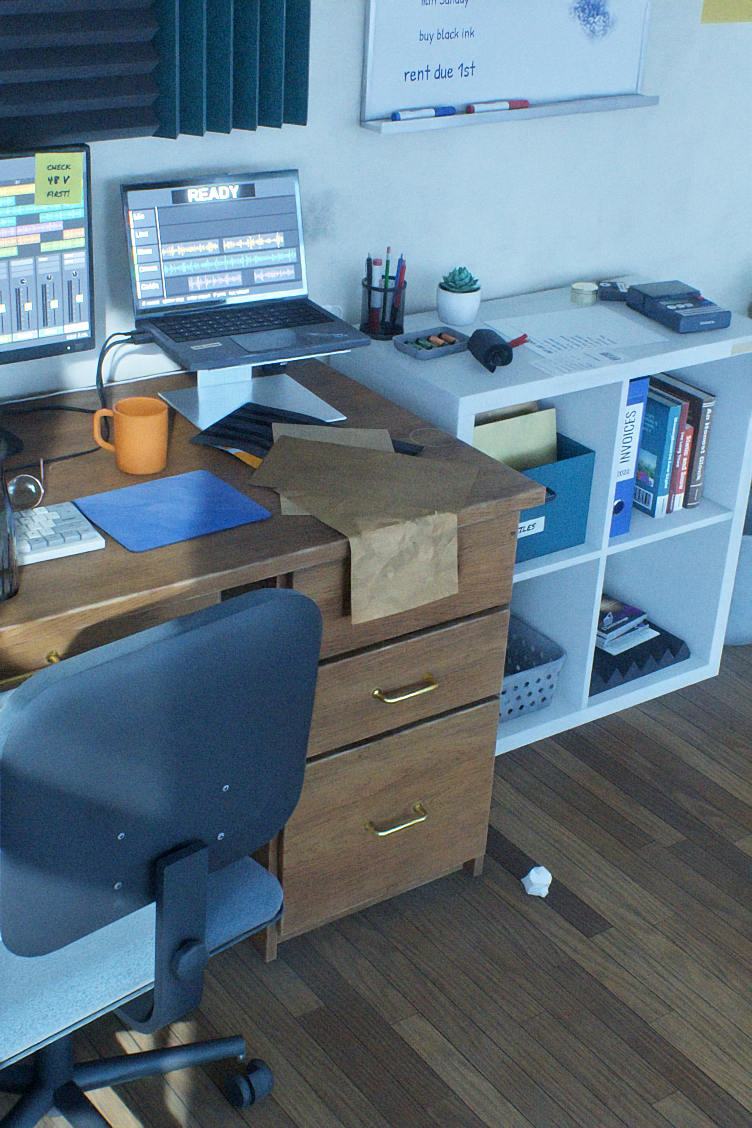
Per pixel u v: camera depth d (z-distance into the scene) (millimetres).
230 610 1726
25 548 2186
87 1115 2158
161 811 1761
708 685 3465
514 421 3053
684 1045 2504
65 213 2477
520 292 3293
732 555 3365
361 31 2834
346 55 2836
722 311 3123
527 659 3340
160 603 2161
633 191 3362
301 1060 2435
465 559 2485
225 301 2743
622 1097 2402
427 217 3081
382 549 2340
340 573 2348
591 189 3292
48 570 2178
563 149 3207
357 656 2436
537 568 3038
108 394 2748
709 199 3500
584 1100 2393
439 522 2389
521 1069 2442
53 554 2202
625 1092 2411
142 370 2854
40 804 1627
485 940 2698
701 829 3005
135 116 2619
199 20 2603
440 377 2830
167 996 1862
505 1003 2567
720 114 3417
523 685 3194
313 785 2492
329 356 3079
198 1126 2311
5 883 1662
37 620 2060
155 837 1775
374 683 2479
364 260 3036
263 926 2058
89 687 1602
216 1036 2470
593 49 3133
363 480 2473
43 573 2169
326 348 2620
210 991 2557
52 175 2440
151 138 2685
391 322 2972
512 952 2675
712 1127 2359
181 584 2169
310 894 2588
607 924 2750
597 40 3130
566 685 3305
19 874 1657
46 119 2543
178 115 2669
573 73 3129
